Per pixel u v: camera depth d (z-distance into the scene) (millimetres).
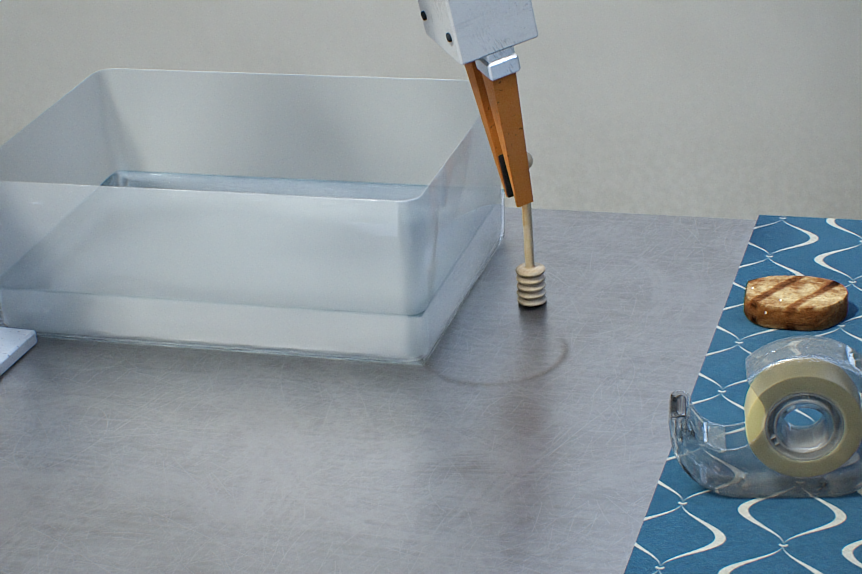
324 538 1180
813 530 1145
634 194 3125
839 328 1360
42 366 1401
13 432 1320
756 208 3075
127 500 1233
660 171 3096
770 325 1364
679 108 3042
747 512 1166
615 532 1164
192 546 1182
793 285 1383
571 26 3035
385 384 1342
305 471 1249
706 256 1483
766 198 3063
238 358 1391
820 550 1127
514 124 1351
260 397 1338
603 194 3141
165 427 1311
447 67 3121
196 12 3205
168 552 1178
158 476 1256
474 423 1288
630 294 1436
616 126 3085
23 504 1238
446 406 1310
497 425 1283
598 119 3089
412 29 3111
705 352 1351
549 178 3154
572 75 3069
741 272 1447
